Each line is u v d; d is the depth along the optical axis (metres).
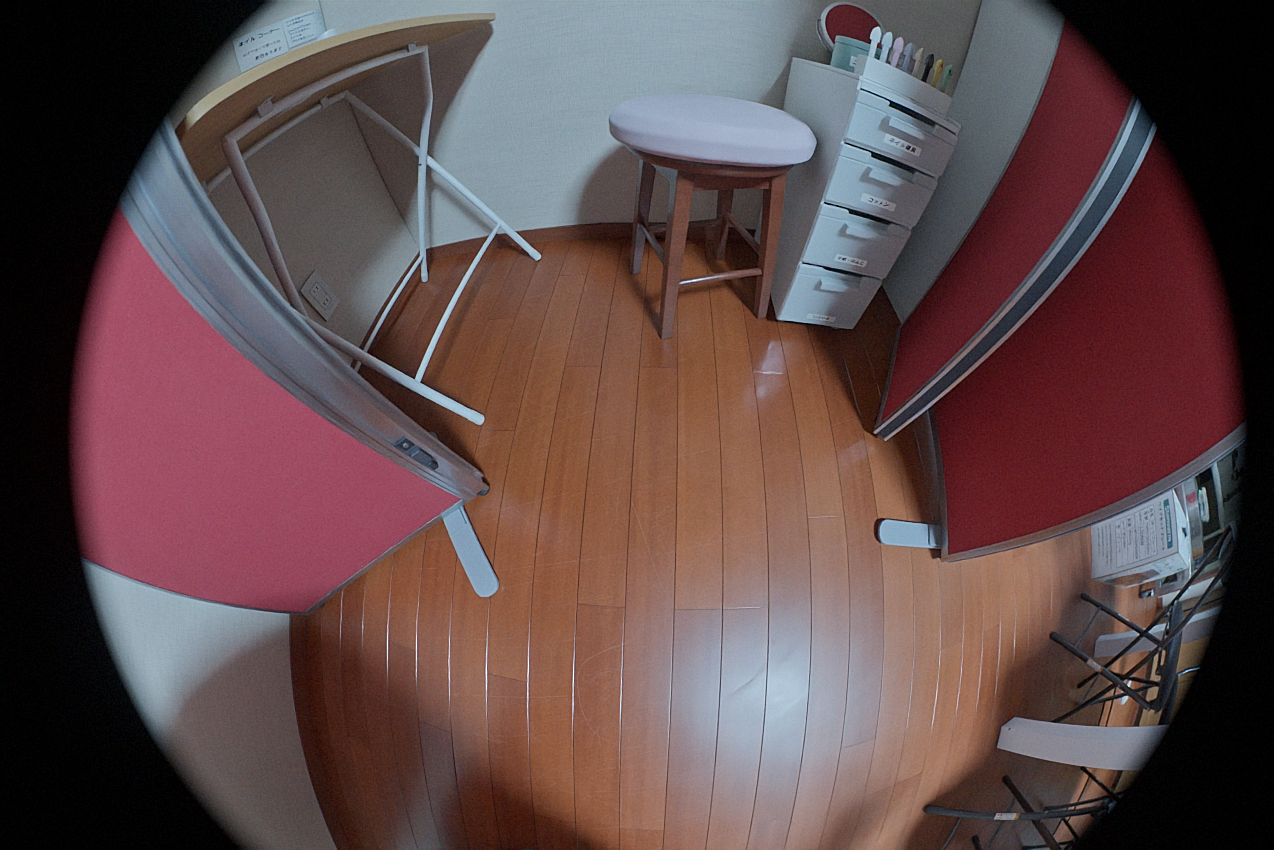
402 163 0.537
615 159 0.645
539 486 0.572
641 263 0.764
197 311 0.064
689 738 0.396
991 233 0.301
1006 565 0.477
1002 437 0.379
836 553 0.521
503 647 0.454
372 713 0.356
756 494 0.568
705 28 0.318
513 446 0.602
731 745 0.387
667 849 0.281
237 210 0.168
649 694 0.430
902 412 0.505
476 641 0.454
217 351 0.097
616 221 0.825
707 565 0.519
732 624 0.478
